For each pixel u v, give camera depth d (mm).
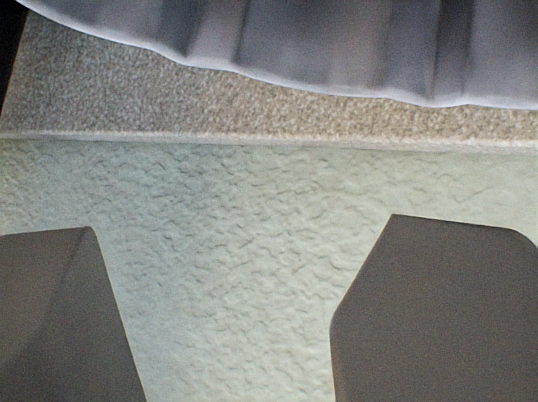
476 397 71
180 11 353
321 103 441
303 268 449
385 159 434
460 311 83
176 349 488
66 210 576
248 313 463
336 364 77
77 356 97
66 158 590
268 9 361
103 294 112
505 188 391
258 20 359
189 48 360
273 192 472
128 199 541
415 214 416
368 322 82
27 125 593
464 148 395
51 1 326
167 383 486
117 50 551
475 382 73
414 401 71
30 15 625
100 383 105
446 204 407
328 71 364
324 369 426
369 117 421
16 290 94
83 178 573
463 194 403
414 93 353
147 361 499
